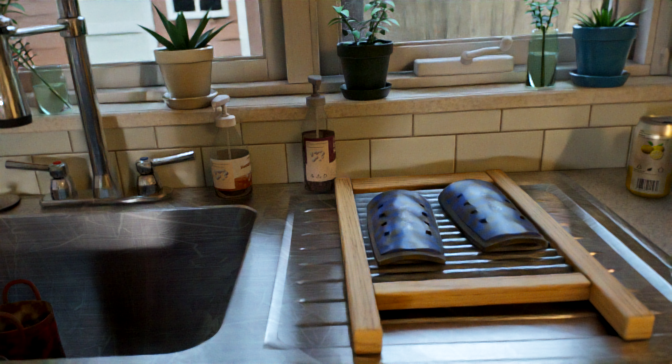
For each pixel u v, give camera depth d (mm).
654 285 615
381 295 571
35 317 830
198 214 903
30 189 999
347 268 619
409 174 984
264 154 972
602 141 959
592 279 572
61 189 926
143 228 912
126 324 971
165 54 896
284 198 915
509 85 988
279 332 568
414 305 576
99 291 950
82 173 987
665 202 823
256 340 547
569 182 913
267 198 919
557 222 779
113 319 968
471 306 595
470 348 518
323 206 888
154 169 930
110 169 930
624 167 976
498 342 525
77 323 971
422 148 966
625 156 969
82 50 853
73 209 920
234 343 545
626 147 963
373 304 546
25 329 756
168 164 980
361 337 508
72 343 984
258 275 671
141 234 916
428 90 989
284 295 635
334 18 914
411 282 588
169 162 922
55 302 958
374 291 576
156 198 924
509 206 707
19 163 926
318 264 701
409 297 572
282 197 920
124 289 949
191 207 902
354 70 915
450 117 946
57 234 917
